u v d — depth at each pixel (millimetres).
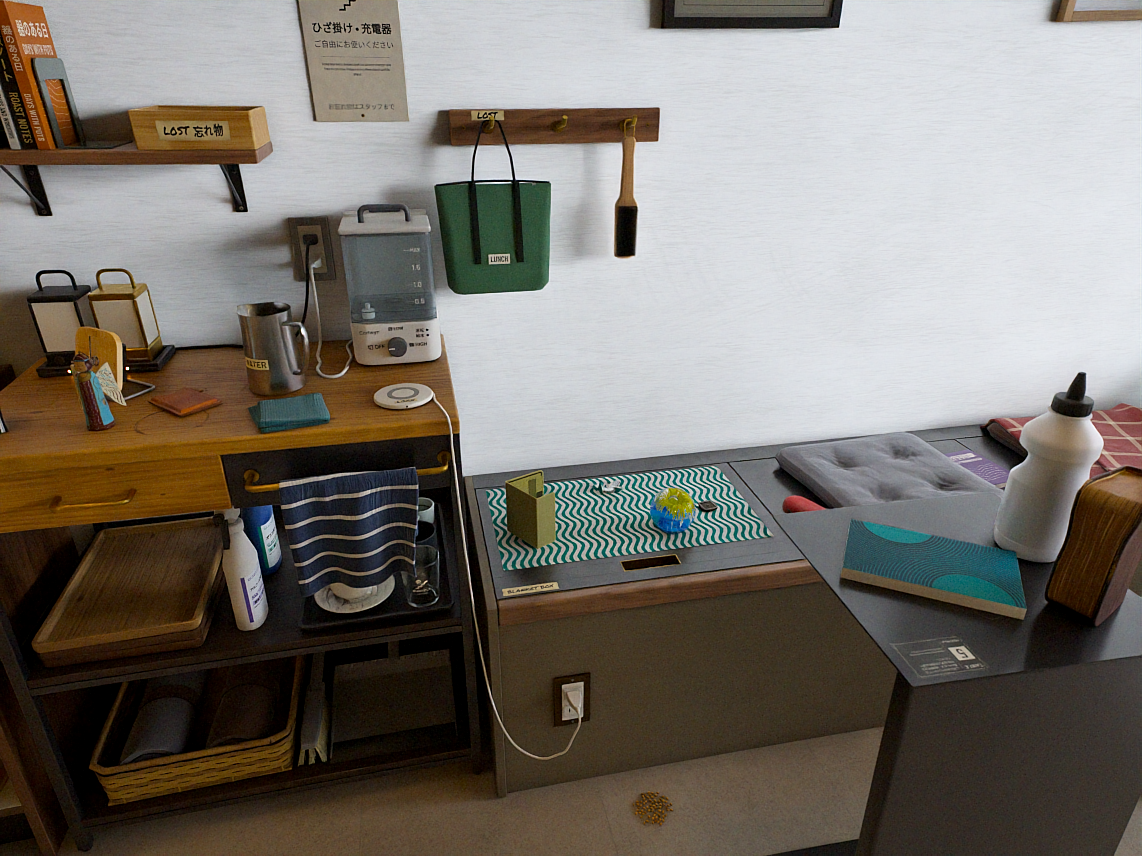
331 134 1362
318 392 1273
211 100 1303
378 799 1492
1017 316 1844
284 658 1649
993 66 1567
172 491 1147
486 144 1408
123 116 1288
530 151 1444
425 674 1683
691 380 1731
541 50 1375
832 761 1574
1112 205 1767
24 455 1071
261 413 1168
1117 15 1557
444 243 1400
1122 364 1975
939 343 1830
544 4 1346
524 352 1616
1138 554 899
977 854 968
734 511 1574
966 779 898
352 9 1286
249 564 1293
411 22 1315
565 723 1446
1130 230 1806
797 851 1389
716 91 1470
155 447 1101
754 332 1712
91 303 1302
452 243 1394
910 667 836
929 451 1720
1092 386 1987
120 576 1403
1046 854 997
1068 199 1736
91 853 1404
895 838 922
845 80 1514
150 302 1380
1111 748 924
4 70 1105
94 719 1580
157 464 1125
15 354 1411
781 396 1801
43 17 1178
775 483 1681
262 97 1317
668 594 1360
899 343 1807
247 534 1436
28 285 1367
